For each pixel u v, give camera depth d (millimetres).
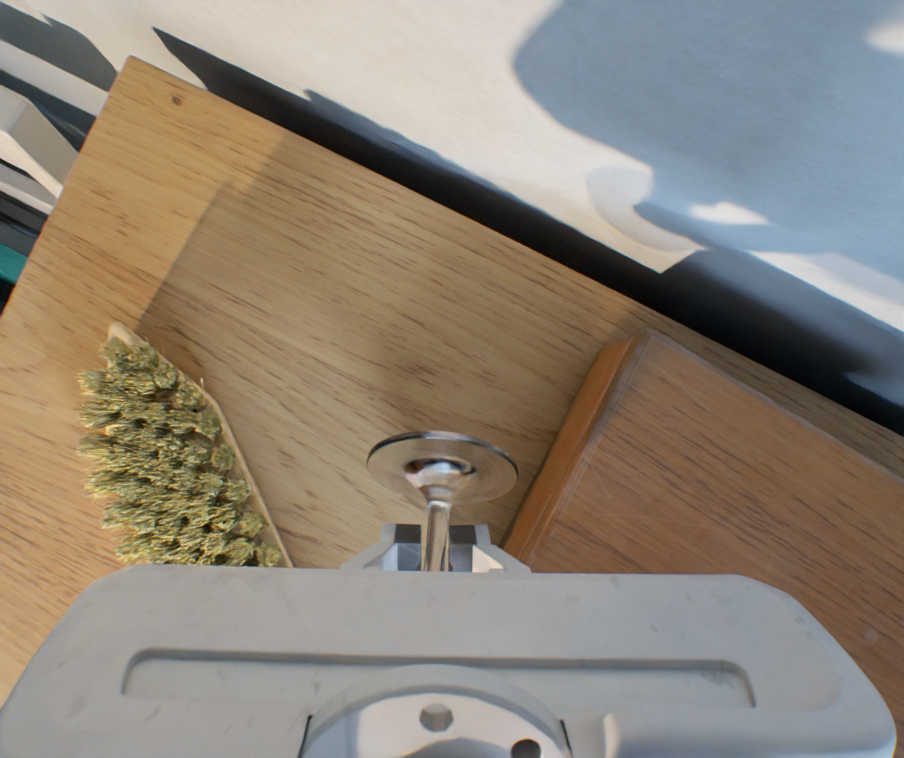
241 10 253
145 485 264
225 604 159
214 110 306
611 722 112
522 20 179
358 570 177
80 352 300
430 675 116
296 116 339
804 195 192
